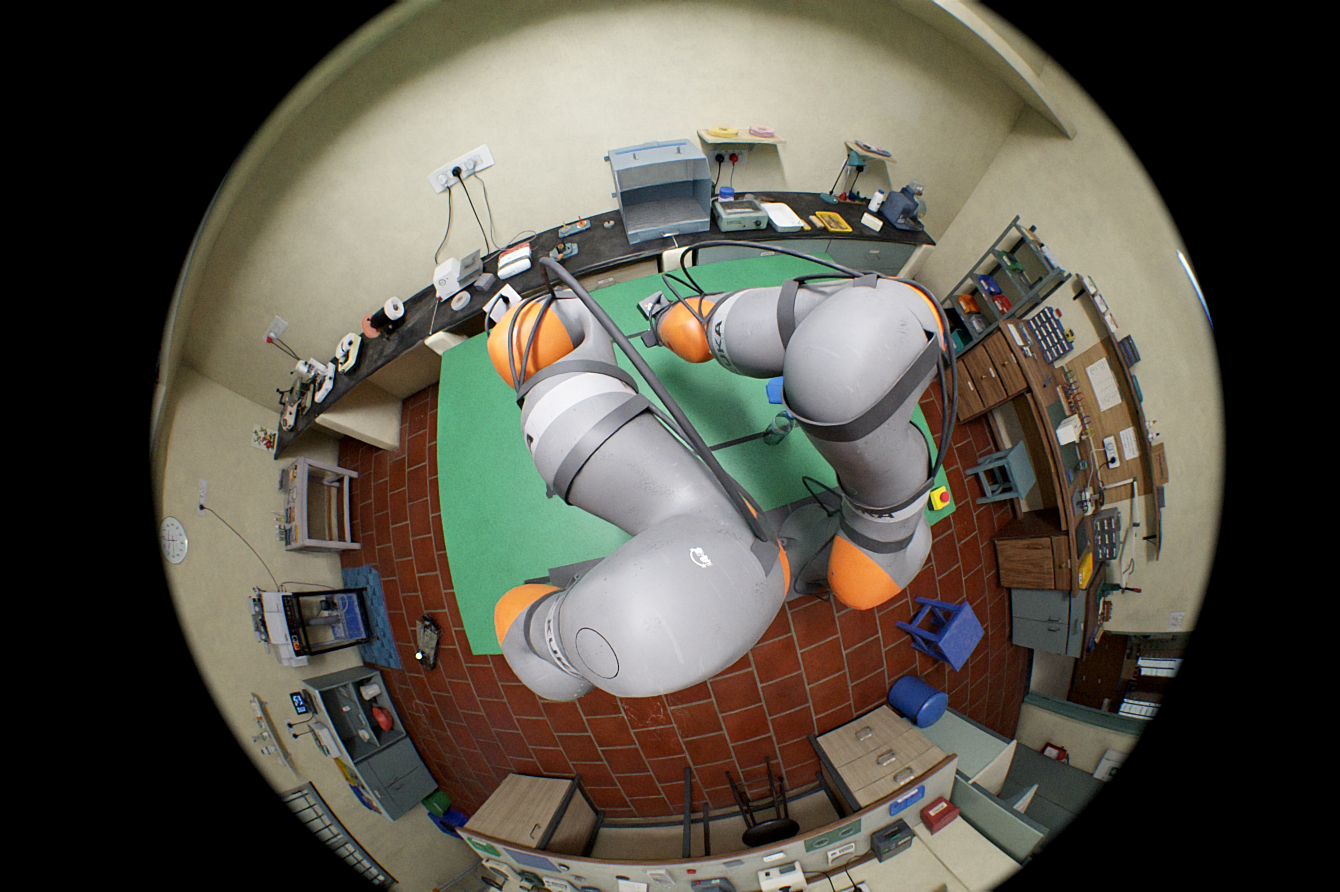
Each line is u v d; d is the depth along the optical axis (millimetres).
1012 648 1220
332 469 1371
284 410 843
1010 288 1160
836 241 1199
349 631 1069
